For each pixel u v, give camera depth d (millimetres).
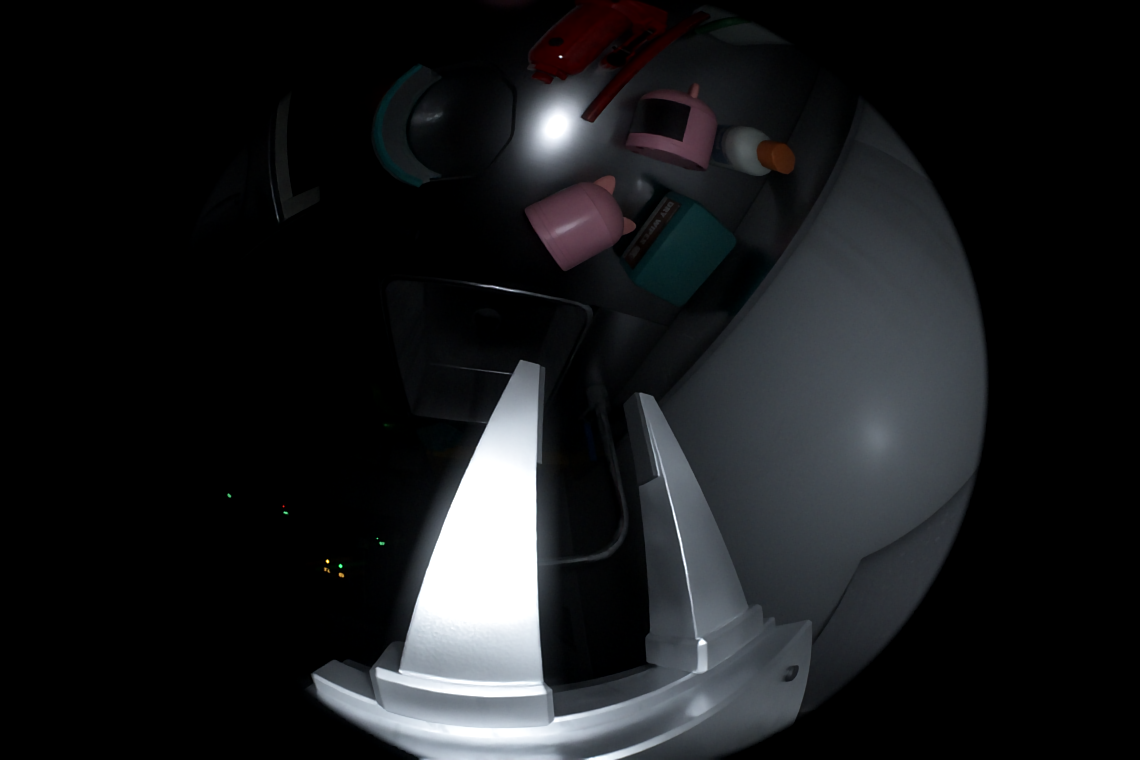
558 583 804
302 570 790
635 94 138
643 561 414
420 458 1596
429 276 299
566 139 187
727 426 314
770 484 231
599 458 621
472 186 217
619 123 172
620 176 229
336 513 1341
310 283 892
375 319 330
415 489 1853
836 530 130
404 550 1451
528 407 64
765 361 266
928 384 58
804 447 199
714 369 350
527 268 319
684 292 289
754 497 247
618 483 412
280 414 1323
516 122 163
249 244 116
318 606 676
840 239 143
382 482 1752
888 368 109
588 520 667
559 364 510
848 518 122
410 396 524
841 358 165
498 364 710
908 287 71
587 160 211
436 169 188
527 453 54
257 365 1103
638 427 81
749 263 266
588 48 68
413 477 1639
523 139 182
